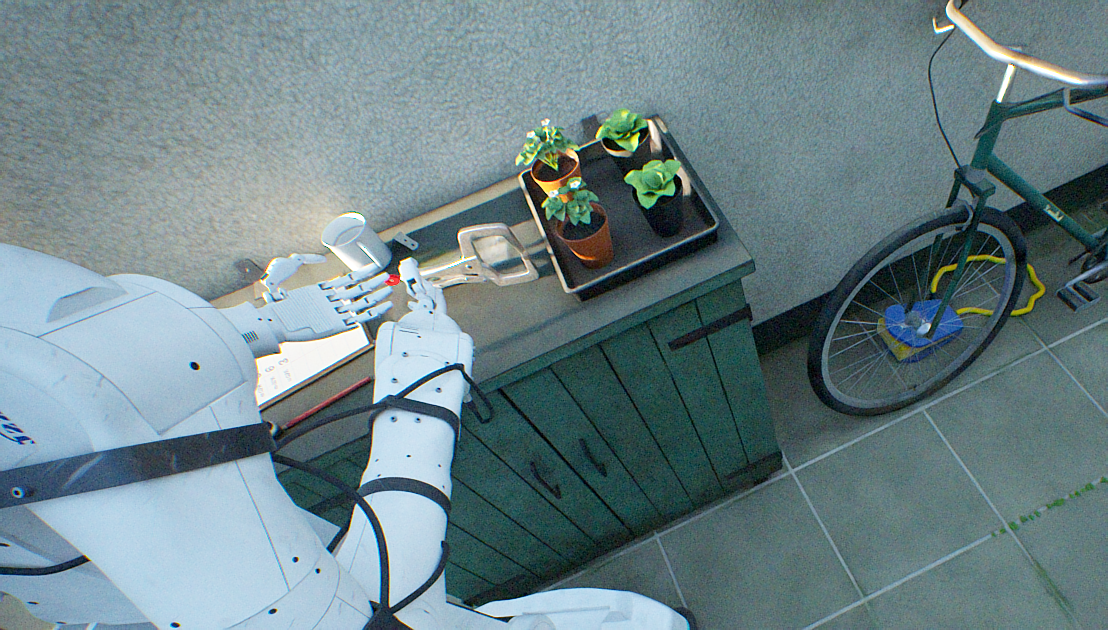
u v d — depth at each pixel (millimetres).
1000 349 1967
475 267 1046
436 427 620
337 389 1037
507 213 1181
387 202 1177
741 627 1684
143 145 964
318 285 928
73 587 502
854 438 1896
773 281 1818
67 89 882
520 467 1272
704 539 1815
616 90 1191
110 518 327
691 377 1275
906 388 1863
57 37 838
